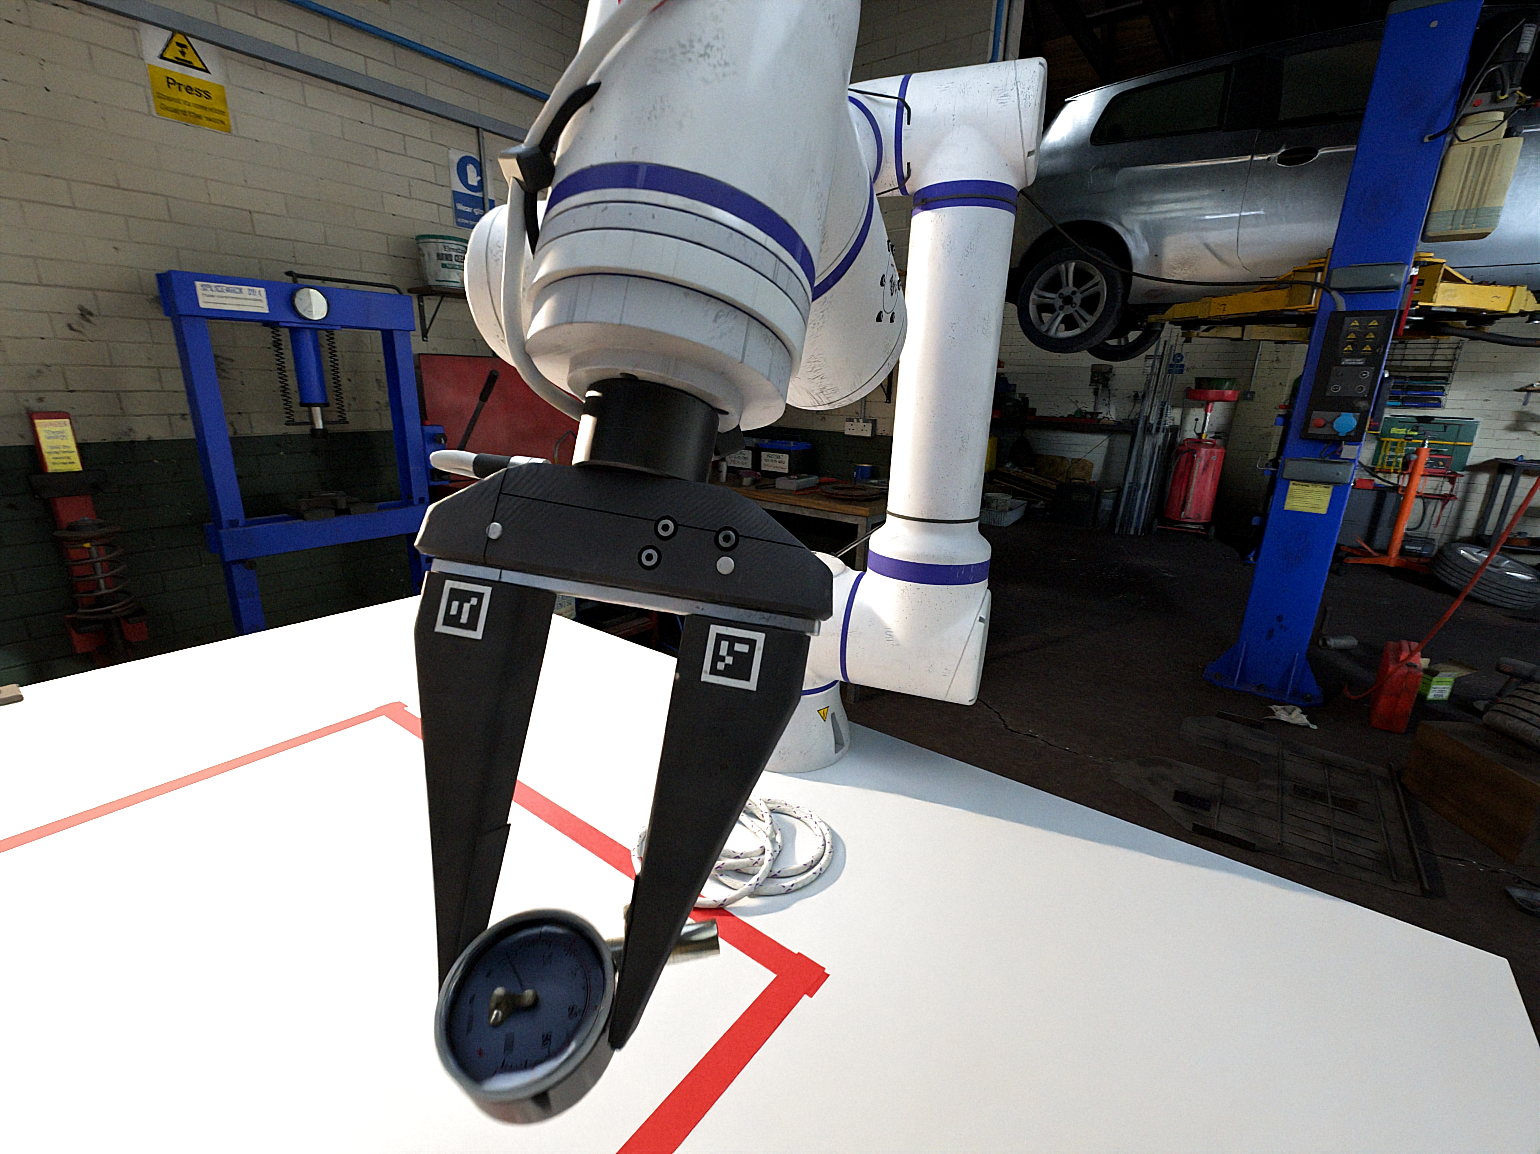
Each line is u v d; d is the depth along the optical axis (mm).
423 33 2640
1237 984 637
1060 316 4129
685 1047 563
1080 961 657
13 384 1977
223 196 2265
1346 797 2389
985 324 774
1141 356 6956
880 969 642
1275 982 640
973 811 883
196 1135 489
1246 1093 538
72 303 2039
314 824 823
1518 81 2421
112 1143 482
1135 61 5467
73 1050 546
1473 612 4496
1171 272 3739
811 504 2882
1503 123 2434
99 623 2005
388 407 2801
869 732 1074
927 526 832
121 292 2117
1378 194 2660
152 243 2151
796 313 230
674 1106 517
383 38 2538
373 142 2577
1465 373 5586
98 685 1158
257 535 2187
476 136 2871
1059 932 692
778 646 213
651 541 222
